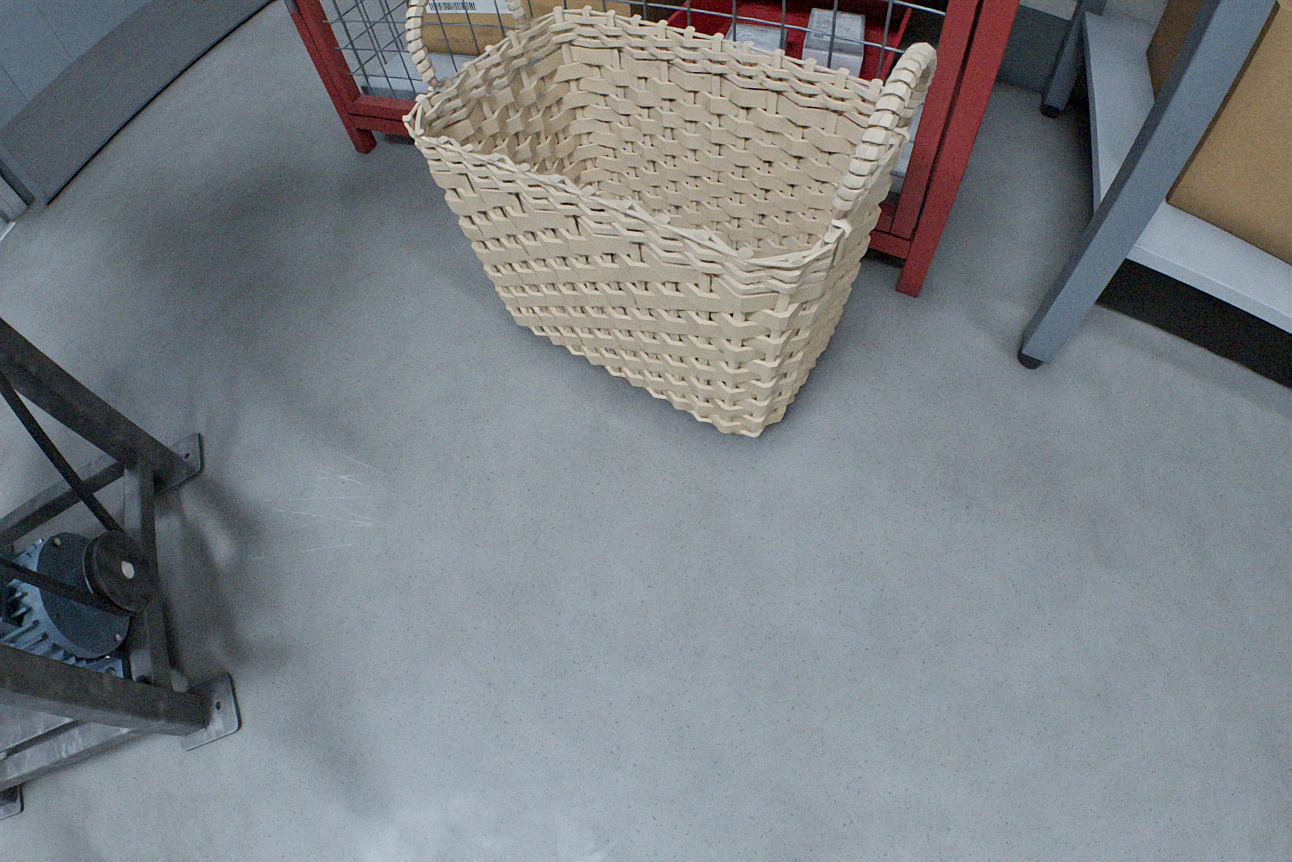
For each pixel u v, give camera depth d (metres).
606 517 0.661
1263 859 0.391
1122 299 0.744
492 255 0.646
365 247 0.905
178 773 0.541
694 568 0.626
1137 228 0.479
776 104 0.574
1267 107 0.395
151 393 0.811
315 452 0.731
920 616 0.579
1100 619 0.551
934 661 0.556
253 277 0.905
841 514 0.640
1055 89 0.898
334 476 0.712
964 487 0.640
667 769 0.532
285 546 0.672
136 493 0.636
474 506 0.679
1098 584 0.569
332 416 0.756
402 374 0.777
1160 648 0.524
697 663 0.579
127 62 1.227
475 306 0.821
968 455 0.657
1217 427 0.636
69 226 1.098
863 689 0.551
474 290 0.835
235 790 0.533
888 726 0.531
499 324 0.802
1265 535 0.560
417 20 0.490
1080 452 0.644
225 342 0.842
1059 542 0.597
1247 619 0.519
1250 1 0.277
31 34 0.953
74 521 0.711
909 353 0.729
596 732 0.554
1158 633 0.532
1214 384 0.666
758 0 0.962
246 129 1.156
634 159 0.739
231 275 0.916
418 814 0.522
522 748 0.550
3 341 0.464
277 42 1.380
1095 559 0.582
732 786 0.520
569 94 0.688
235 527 0.688
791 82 0.539
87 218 1.098
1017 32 0.921
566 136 0.732
